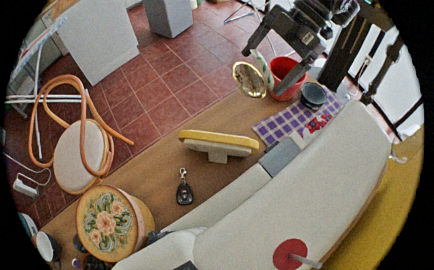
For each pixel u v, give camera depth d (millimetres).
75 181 761
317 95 504
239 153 415
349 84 1520
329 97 537
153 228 390
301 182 155
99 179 841
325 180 153
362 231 360
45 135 1421
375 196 447
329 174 155
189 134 380
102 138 882
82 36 1173
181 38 1838
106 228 302
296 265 121
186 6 1667
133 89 1564
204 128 510
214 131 505
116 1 1157
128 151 1315
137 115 1444
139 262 131
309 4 220
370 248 259
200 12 2084
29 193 1043
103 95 1565
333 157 162
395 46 514
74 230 386
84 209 318
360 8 473
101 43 1374
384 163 156
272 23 262
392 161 489
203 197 433
